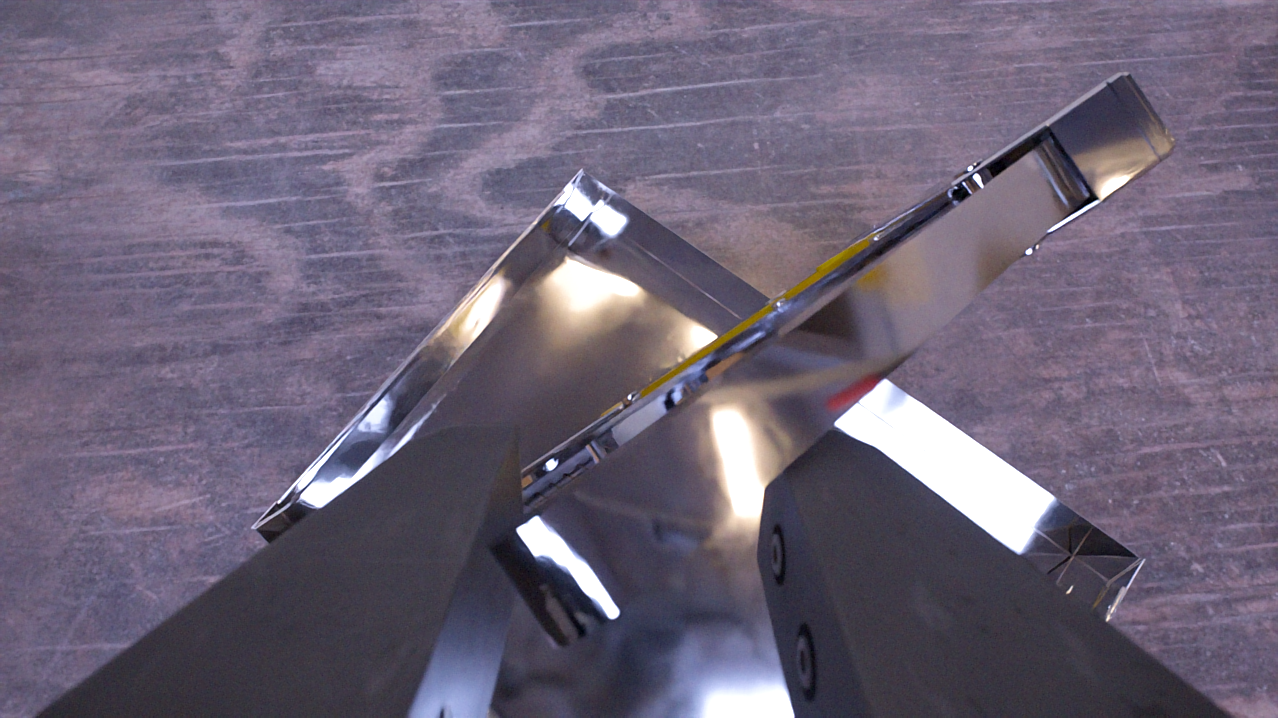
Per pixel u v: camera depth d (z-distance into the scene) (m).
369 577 0.071
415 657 0.061
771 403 0.091
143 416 0.280
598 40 0.323
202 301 0.293
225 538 0.265
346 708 0.056
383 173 0.307
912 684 0.058
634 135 0.308
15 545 0.267
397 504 0.083
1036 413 0.268
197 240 0.301
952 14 0.321
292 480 0.271
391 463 0.092
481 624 0.080
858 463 0.092
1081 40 0.314
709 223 0.295
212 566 0.263
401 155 0.310
